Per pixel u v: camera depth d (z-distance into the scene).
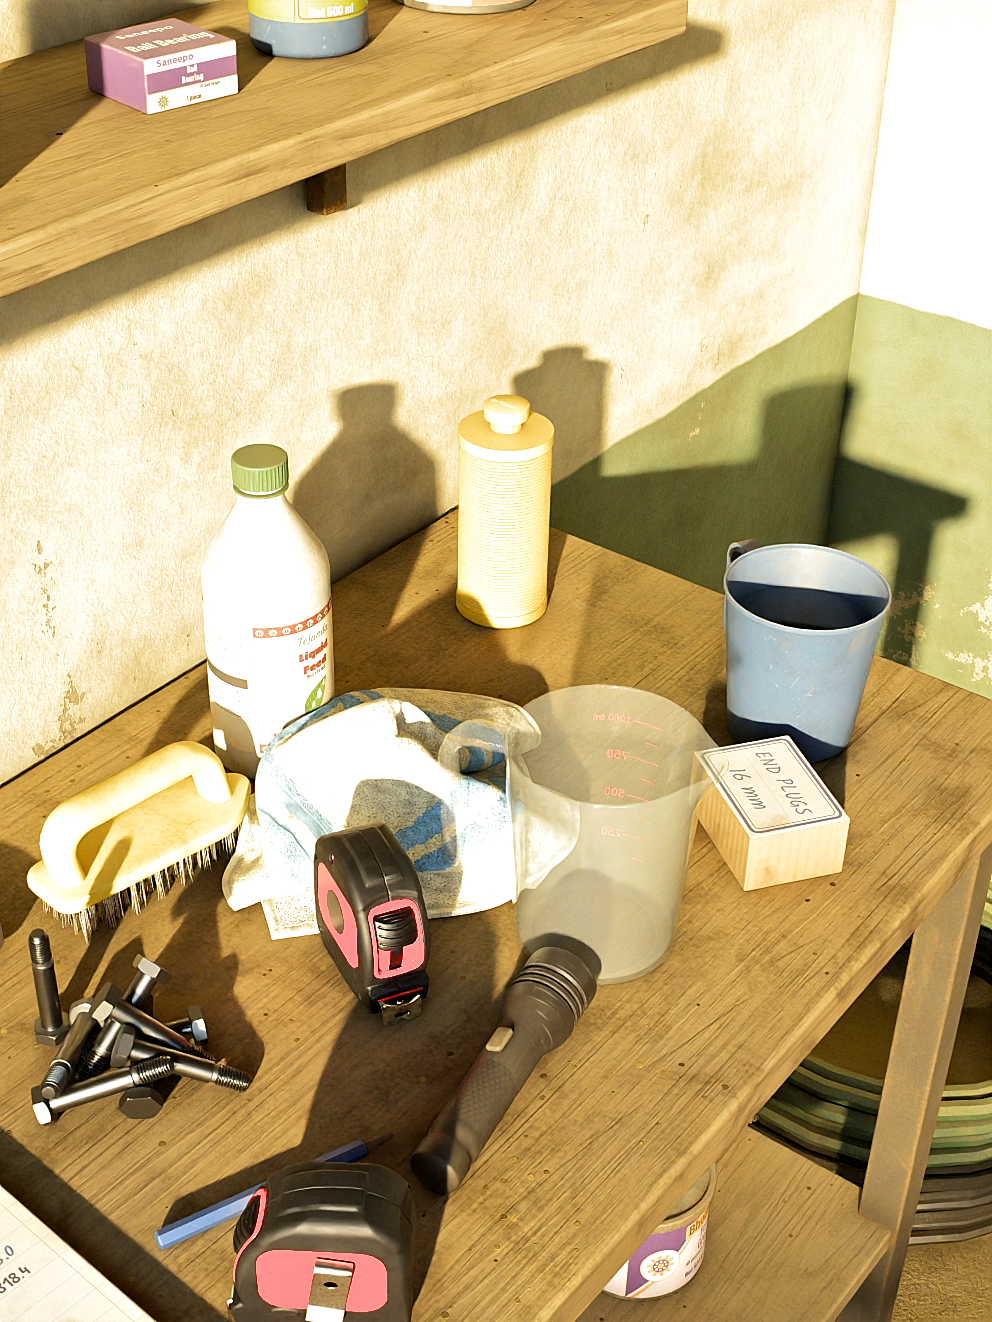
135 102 1.000
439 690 1.350
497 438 1.382
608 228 1.679
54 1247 0.948
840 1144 1.957
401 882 1.079
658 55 1.644
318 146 0.985
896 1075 1.542
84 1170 1.005
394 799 1.201
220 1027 1.096
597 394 1.767
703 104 1.735
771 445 2.118
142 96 0.993
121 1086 1.024
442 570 1.529
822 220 2.021
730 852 1.217
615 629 1.460
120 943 1.154
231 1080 1.046
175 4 1.174
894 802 1.285
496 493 1.390
